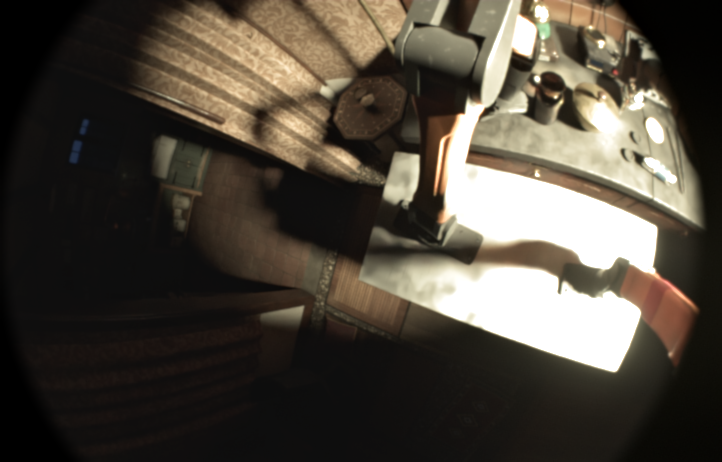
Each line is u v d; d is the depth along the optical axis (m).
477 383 1.120
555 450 0.698
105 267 2.248
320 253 1.804
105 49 0.274
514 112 0.389
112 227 2.083
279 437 1.325
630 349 0.584
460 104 0.166
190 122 0.815
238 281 2.348
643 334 0.538
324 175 1.499
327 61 1.044
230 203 2.566
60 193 1.459
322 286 1.774
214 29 0.590
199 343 0.968
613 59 0.197
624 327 0.234
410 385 1.338
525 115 0.413
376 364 1.479
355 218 1.668
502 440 0.944
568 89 0.339
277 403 1.459
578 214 0.329
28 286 0.893
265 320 1.407
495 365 1.092
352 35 0.797
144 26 0.348
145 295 2.525
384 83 1.006
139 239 2.426
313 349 1.776
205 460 1.040
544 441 0.774
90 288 1.953
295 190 2.008
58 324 0.364
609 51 0.197
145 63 0.458
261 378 1.145
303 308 1.719
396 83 0.973
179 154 2.587
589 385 0.713
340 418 1.571
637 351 0.541
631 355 0.567
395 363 1.412
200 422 0.964
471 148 0.509
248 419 1.374
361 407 1.493
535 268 0.376
